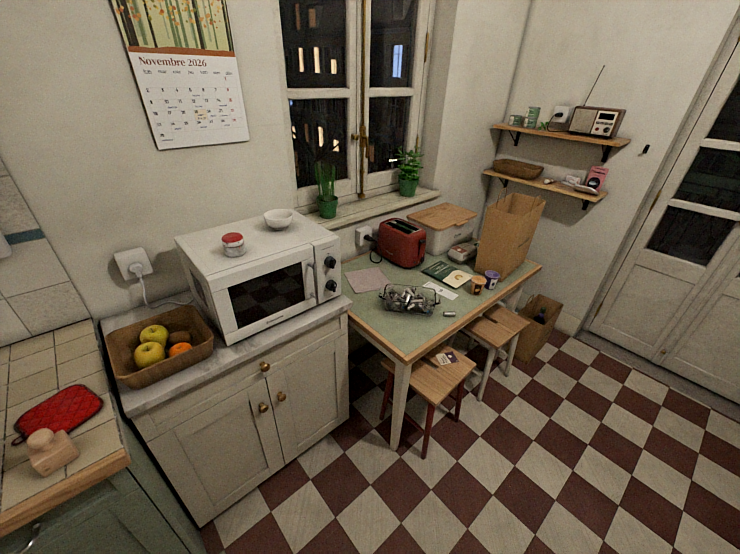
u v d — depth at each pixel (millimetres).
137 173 1023
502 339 1711
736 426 1836
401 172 1853
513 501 1479
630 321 2239
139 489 839
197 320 1073
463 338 2374
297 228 1182
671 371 2167
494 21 1791
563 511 1451
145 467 871
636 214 1934
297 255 1049
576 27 1808
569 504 1475
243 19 1035
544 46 1949
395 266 1748
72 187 937
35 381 881
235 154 1192
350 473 1559
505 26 1868
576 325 2365
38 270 959
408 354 1210
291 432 1405
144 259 1101
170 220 1143
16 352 965
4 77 774
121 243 1075
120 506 822
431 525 1391
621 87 1753
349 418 1804
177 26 930
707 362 1997
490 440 1721
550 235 2303
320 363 1346
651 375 2132
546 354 2264
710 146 1677
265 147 1254
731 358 1905
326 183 1531
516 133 2240
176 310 1074
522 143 2233
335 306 1230
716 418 1875
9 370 910
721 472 1617
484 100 2031
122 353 989
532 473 1585
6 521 618
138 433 991
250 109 1161
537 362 2198
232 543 1318
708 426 1830
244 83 1114
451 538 1354
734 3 1390
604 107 1777
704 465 1644
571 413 1874
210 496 1245
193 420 1025
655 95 1665
